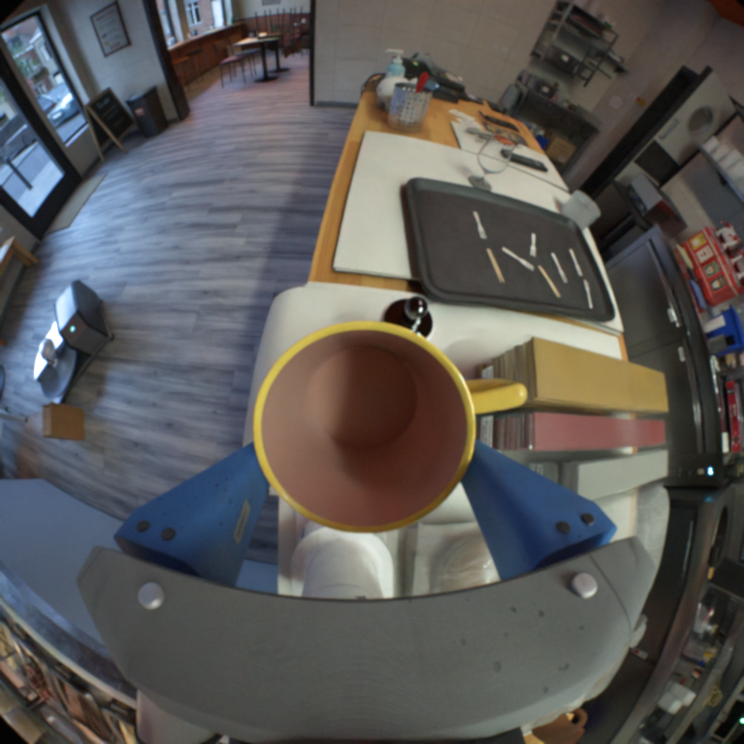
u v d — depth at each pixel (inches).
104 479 37.03
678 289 36.89
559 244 21.56
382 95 23.93
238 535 2.66
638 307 50.47
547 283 19.54
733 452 22.62
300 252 58.22
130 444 40.81
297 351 3.67
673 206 43.14
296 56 113.78
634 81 31.60
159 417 43.76
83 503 30.74
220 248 55.79
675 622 14.83
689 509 23.79
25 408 33.66
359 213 18.99
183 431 44.10
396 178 20.92
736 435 22.65
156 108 56.97
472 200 20.99
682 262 36.53
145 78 42.33
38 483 25.55
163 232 54.94
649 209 42.56
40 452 32.64
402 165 21.68
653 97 30.46
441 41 49.84
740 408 22.67
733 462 23.77
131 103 45.82
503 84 63.41
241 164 65.32
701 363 31.47
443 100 30.97
